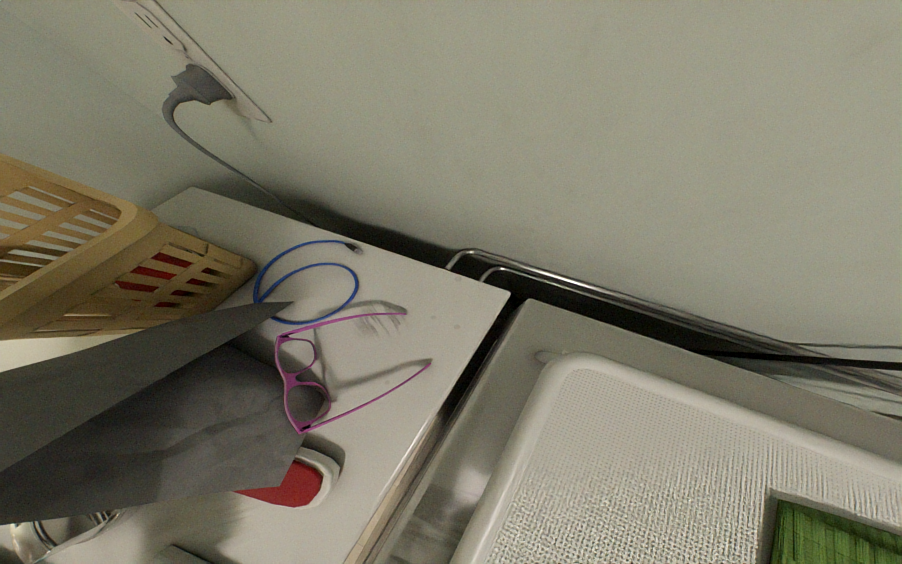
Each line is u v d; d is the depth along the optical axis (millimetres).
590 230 224
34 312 149
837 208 126
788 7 75
